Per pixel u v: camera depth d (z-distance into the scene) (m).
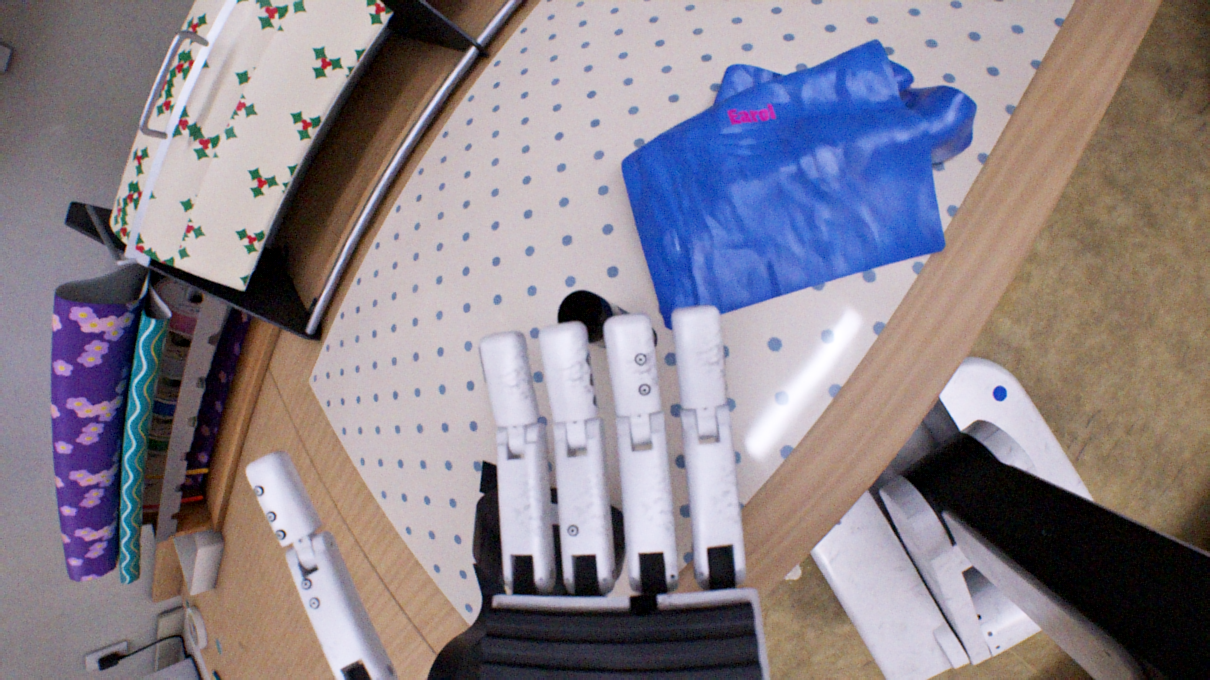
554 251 0.259
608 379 0.237
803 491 0.191
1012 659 0.666
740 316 0.210
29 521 0.335
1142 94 0.611
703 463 0.107
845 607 0.583
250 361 0.430
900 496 0.448
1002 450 0.382
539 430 0.122
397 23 0.342
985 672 0.689
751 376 0.205
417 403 0.298
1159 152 0.597
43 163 0.221
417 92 0.354
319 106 0.255
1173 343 0.579
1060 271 0.715
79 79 0.212
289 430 0.394
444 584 0.276
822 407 0.189
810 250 0.188
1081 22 0.135
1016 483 0.316
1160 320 0.596
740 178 0.189
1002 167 0.157
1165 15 0.569
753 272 0.201
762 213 0.190
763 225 0.192
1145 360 0.609
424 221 0.315
